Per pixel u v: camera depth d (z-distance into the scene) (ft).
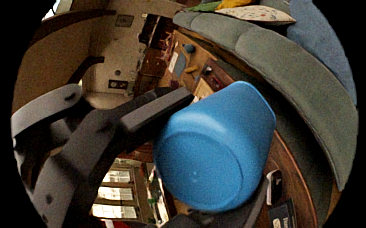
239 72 2.233
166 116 0.187
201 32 2.281
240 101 0.203
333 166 0.418
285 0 1.322
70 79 7.189
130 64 13.382
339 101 0.407
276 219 0.679
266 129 0.201
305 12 0.978
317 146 1.654
